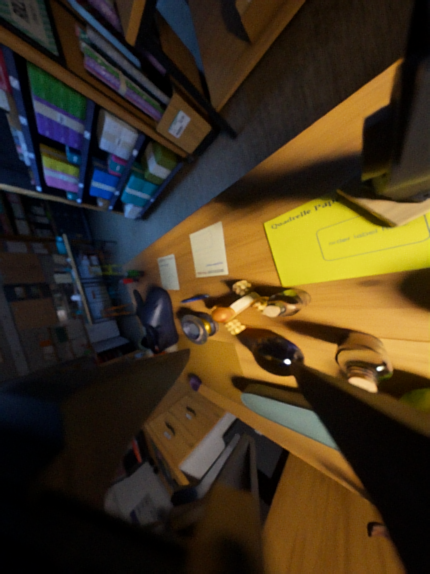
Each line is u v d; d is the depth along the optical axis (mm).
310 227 197
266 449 1017
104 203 1798
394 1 573
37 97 841
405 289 155
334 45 694
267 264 249
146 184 1528
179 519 88
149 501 1149
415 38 57
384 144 69
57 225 4332
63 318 4483
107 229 3710
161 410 1413
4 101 918
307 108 800
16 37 649
